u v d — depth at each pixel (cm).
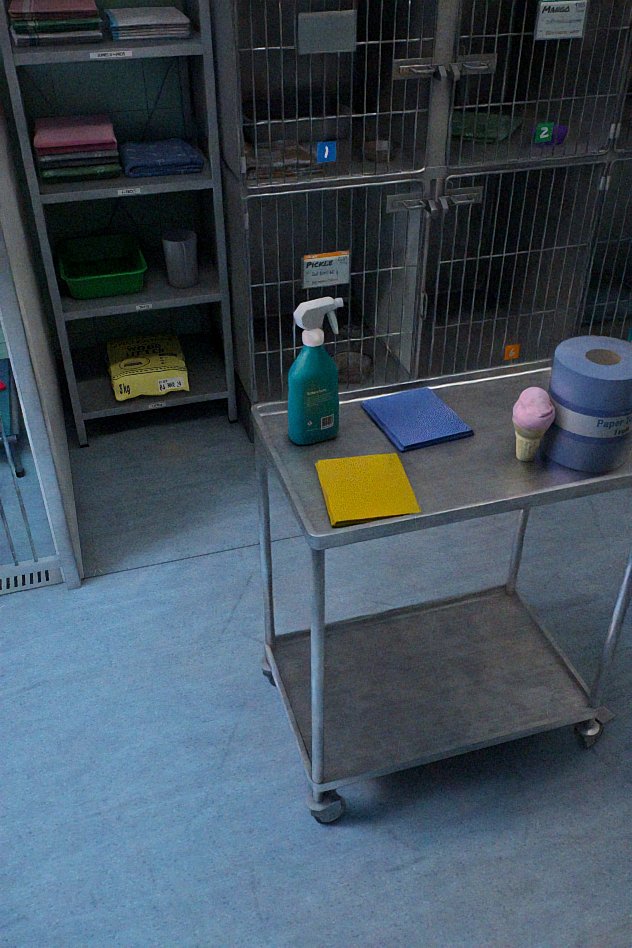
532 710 194.1
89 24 241.9
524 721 191.6
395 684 200.2
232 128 244.4
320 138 287.1
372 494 147.3
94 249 309.3
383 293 323.9
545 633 210.5
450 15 238.4
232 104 238.9
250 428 304.5
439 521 143.4
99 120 274.7
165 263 309.4
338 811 185.0
